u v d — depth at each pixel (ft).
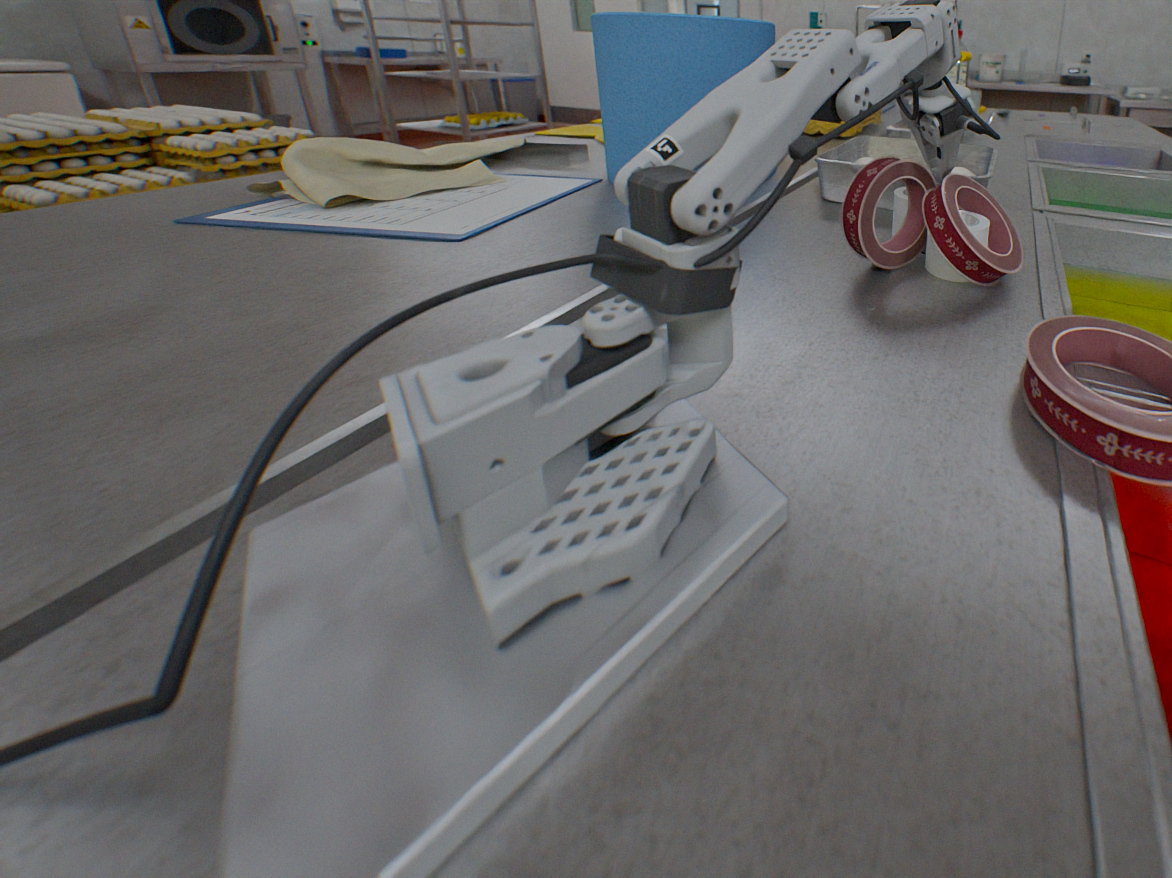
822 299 1.226
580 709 0.438
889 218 1.847
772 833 0.387
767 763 0.425
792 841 0.384
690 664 0.492
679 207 0.606
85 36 10.278
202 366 0.906
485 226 1.609
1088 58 12.989
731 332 0.744
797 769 0.422
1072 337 0.967
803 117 0.756
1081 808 0.406
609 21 1.903
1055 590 0.572
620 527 0.531
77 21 10.238
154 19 9.974
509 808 0.396
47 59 10.238
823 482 0.705
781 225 1.736
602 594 0.514
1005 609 0.550
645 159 0.707
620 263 0.645
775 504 0.622
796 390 0.894
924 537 0.629
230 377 0.880
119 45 9.824
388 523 0.582
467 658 0.457
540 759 0.415
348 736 0.404
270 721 0.411
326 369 0.549
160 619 0.515
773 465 0.731
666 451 0.641
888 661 0.500
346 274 1.274
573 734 0.439
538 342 0.576
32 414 0.781
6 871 0.359
